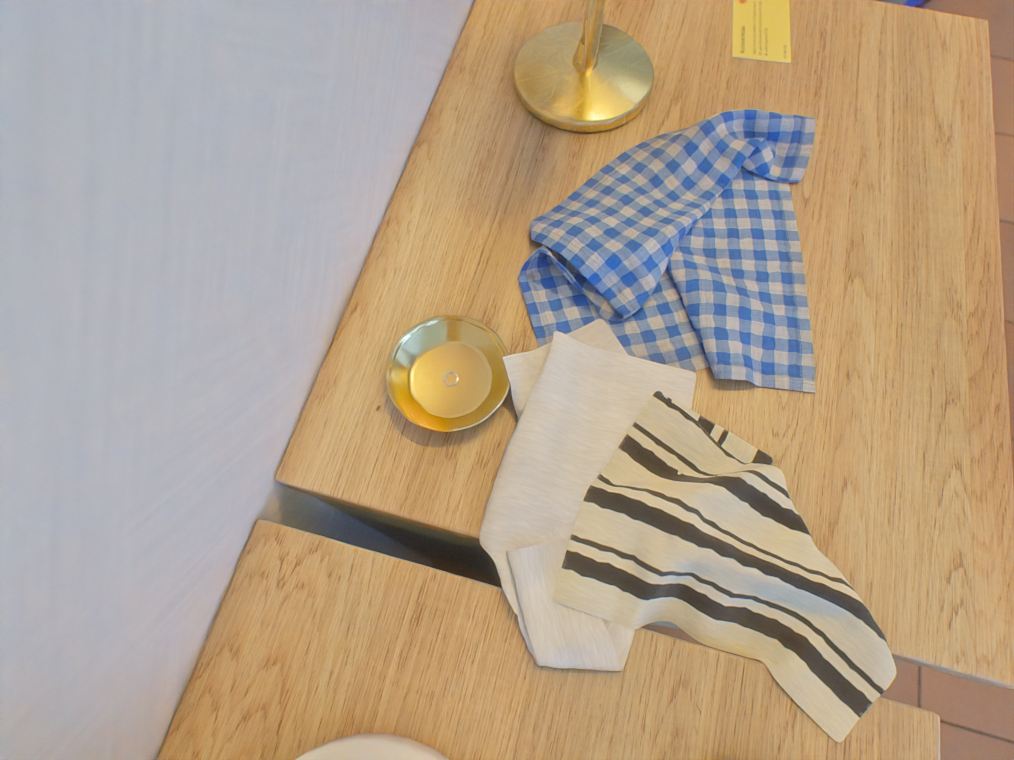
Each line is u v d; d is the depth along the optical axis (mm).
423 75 484
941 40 541
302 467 392
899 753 330
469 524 378
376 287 444
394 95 435
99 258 211
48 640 232
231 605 360
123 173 212
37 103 175
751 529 363
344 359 422
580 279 442
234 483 345
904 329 430
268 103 287
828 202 473
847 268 449
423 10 450
